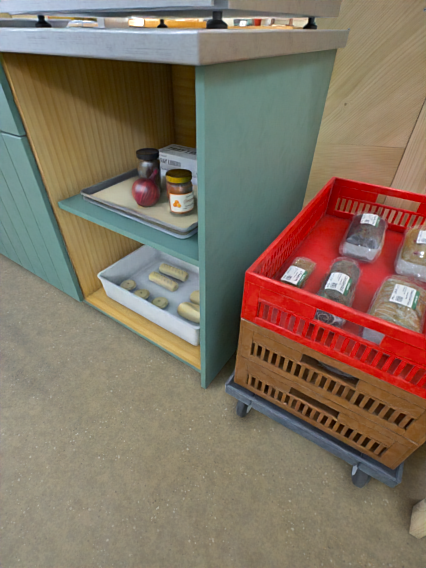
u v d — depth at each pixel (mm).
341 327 633
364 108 960
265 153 698
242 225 743
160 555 674
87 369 1039
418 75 851
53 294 1330
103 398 958
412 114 902
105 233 1112
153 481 784
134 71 961
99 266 1148
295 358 629
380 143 985
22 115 756
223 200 622
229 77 489
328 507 743
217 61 424
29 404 942
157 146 1160
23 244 1173
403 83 877
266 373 712
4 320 1210
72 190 940
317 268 788
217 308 811
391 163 997
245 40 456
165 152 1088
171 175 746
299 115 775
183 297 1151
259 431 882
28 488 770
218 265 717
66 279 1111
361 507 743
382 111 939
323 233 923
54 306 1272
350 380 678
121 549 681
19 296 1319
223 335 931
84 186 969
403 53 844
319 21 911
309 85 756
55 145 847
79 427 888
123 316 1080
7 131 798
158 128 1130
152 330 1030
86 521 719
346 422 652
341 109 997
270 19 3797
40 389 981
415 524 692
